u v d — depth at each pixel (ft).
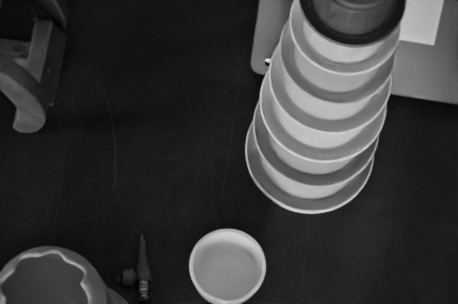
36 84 2.767
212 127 3.172
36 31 2.944
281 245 3.066
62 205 3.080
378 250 3.071
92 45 3.239
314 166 2.897
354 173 2.948
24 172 3.107
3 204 3.074
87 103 3.182
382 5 2.244
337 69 2.430
